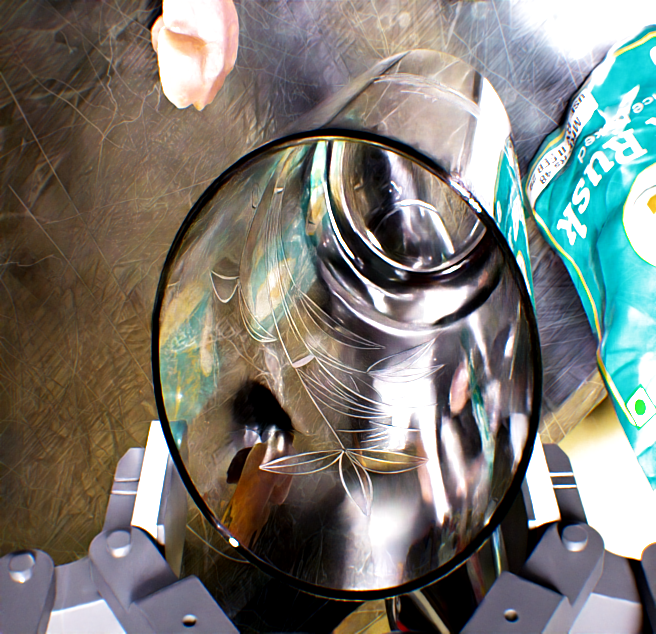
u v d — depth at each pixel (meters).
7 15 0.608
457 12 0.643
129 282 0.687
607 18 0.656
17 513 0.747
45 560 0.222
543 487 0.242
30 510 0.747
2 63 0.619
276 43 0.636
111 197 0.662
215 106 0.647
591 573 0.219
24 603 0.212
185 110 0.646
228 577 0.794
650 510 0.618
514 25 0.651
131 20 0.619
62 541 0.762
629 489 0.637
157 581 0.218
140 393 0.721
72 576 0.227
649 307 0.545
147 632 0.202
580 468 0.672
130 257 0.680
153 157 0.655
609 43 0.663
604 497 0.647
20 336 0.692
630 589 0.223
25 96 0.629
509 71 0.662
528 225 0.707
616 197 0.586
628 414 0.533
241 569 0.792
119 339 0.702
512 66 0.661
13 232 0.662
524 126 0.678
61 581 0.226
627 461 0.648
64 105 0.634
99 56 0.625
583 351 0.674
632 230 0.565
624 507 0.633
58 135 0.641
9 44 0.615
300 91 0.650
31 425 0.720
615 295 0.566
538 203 0.651
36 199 0.656
